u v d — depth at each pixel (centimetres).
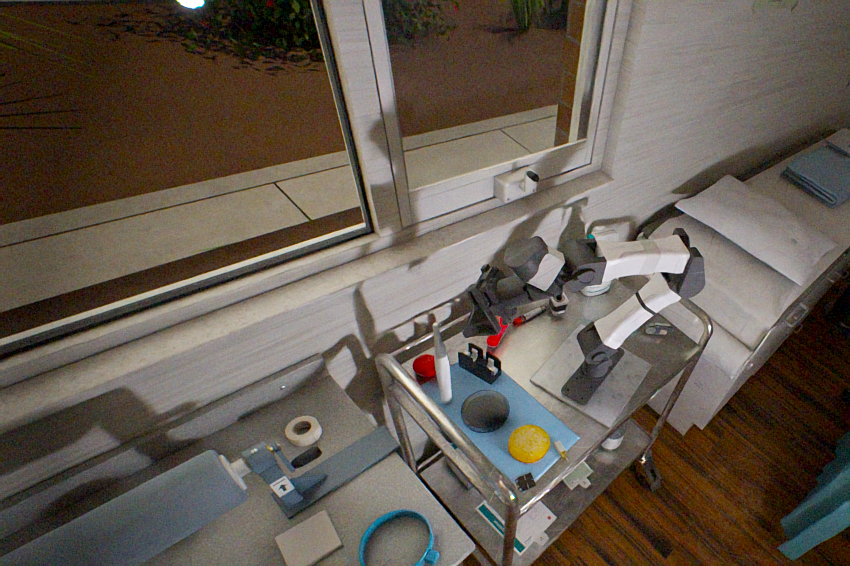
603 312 131.2
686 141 157.2
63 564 53.4
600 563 167.3
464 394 103.9
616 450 165.4
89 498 74.0
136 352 69.4
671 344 129.6
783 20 156.8
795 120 230.0
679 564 173.9
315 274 86.7
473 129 94.9
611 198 142.9
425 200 96.1
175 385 75.6
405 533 81.7
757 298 153.6
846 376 263.4
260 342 82.5
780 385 246.2
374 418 120.6
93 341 66.8
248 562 73.6
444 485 143.3
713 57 137.8
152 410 75.3
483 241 110.7
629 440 169.3
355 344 99.9
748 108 178.9
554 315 125.9
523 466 96.6
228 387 83.1
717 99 155.6
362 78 72.4
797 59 185.8
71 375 65.2
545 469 97.3
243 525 76.6
